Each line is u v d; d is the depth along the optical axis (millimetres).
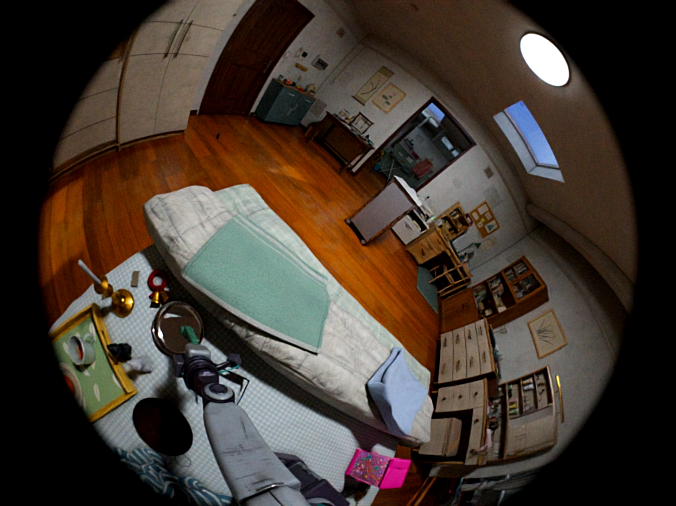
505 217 2402
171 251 340
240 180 1460
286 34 1108
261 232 592
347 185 2995
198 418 225
